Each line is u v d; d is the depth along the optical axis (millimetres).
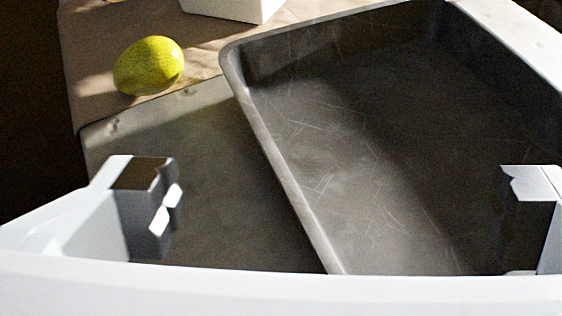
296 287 59
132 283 59
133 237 102
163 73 416
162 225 104
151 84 421
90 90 485
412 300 55
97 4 626
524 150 380
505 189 99
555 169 98
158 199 101
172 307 55
